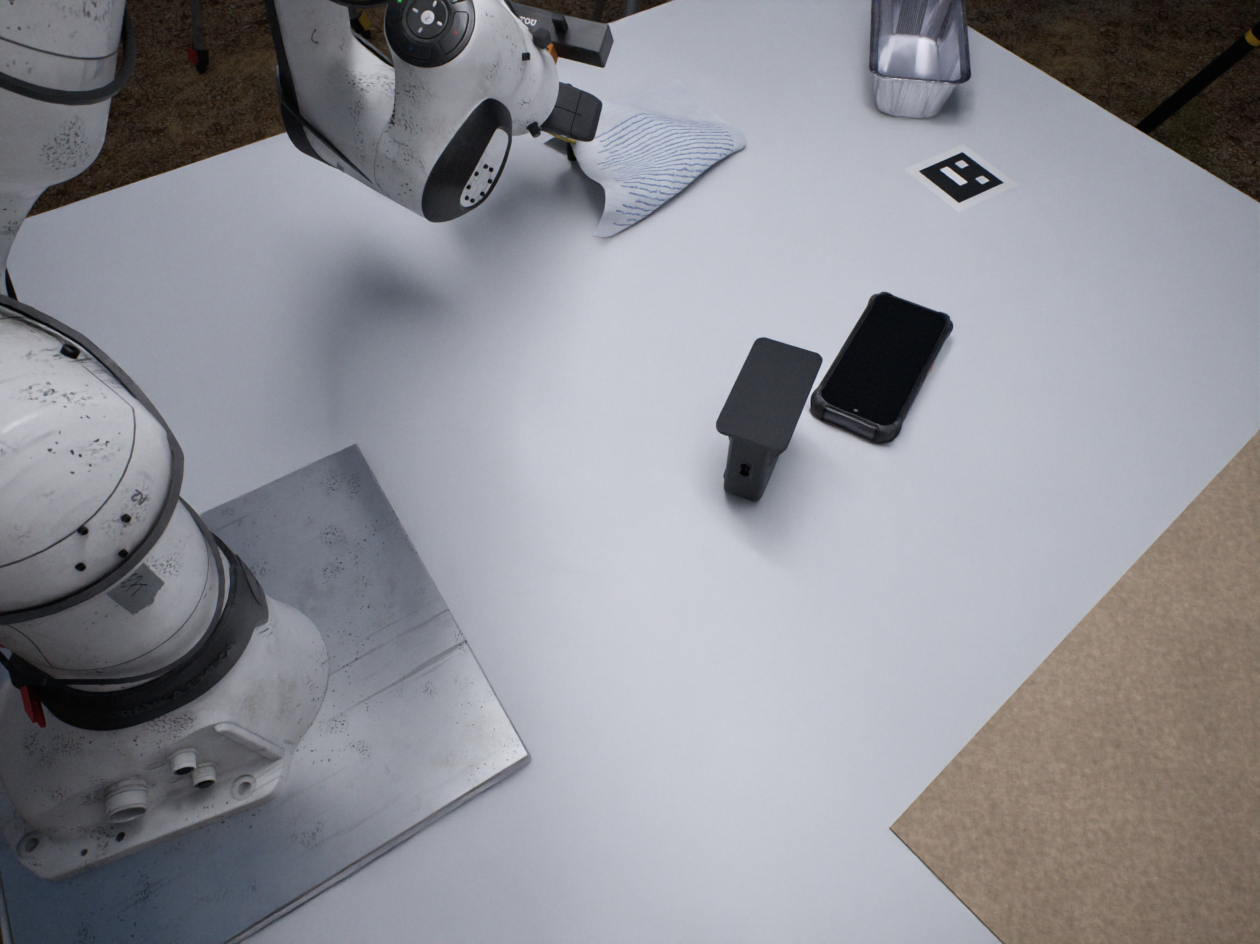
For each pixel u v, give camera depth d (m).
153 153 2.263
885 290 0.878
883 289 0.879
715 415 0.788
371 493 0.726
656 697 0.638
